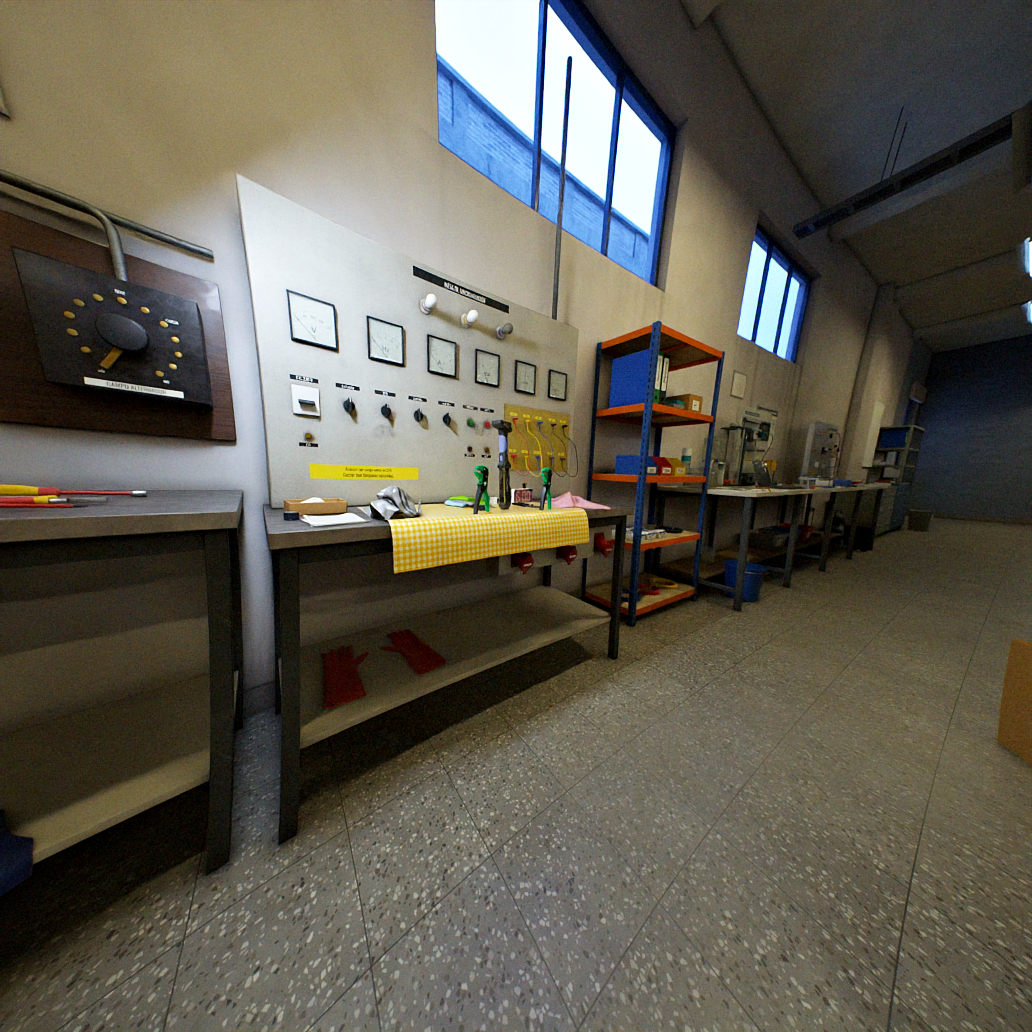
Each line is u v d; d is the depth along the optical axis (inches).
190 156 47.39
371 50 57.67
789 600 116.58
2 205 41.00
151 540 31.53
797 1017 30.59
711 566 126.17
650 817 42.60
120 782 36.73
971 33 117.63
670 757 50.94
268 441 47.47
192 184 47.57
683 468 99.57
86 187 43.44
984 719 67.64
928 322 302.49
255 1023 28.98
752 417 136.04
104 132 43.96
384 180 59.85
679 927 33.96
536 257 79.84
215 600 34.20
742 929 34.50
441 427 61.98
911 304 269.84
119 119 44.48
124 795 35.44
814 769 51.89
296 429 49.10
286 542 34.49
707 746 53.51
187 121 47.18
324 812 42.01
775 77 119.70
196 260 48.08
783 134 136.62
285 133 52.29
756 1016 30.22
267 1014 29.26
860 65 119.93
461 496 63.14
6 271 40.70
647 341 92.34
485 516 48.55
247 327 51.27
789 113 130.05
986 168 154.09
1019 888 42.28
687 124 106.06
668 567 122.37
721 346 137.16
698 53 104.33
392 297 54.76
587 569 104.70
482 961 31.09
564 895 35.15
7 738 43.28
